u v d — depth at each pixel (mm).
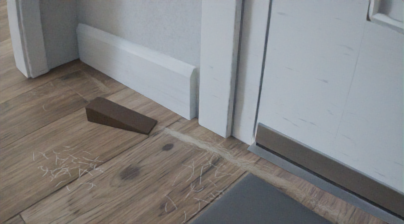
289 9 357
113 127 518
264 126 454
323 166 410
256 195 393
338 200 396
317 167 417
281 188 416
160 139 497
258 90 439
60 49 707
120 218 363
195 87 522
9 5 602
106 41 629
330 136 390
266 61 412
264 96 438
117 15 591
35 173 413
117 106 533
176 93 539
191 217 372
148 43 560
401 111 310
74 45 735
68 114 546
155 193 401
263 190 401
